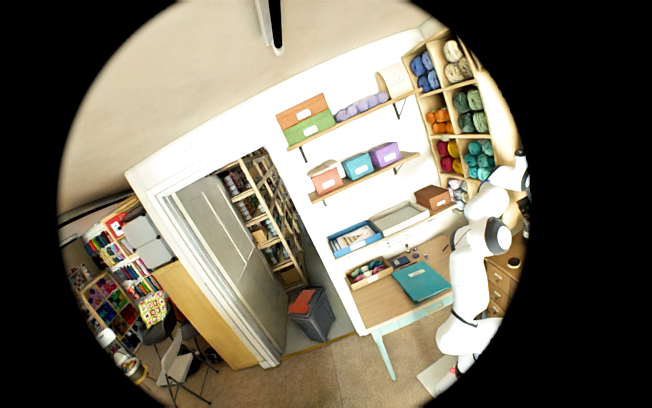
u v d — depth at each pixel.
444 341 0.581
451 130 1.161
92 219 2.590
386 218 1.539
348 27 0.874
